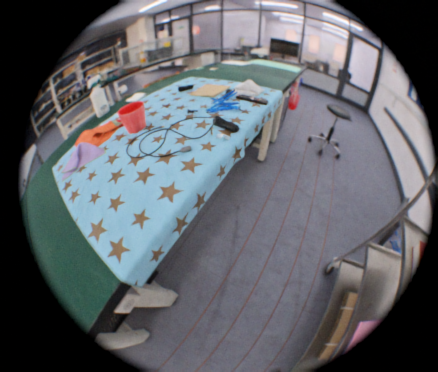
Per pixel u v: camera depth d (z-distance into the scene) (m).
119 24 2.871
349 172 1.547
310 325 0.656
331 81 3.163
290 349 0.552
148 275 0.297
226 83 0.909
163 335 0.624
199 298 0.826
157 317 0.707
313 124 2.201
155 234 0.297
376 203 1.257
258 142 1.488
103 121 0.648
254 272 0.944
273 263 0.980
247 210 1.254
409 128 1.173
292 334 0.633
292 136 1.935
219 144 0.482
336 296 0.623
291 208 1.262
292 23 5.035
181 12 3.968
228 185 1.412
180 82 0.961
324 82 3.298
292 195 1.346
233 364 0.505
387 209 1.194
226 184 1.419
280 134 1.949
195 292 0.851
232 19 3.536
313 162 1.629
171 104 0.696
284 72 1.303
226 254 1.028
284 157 1.663
